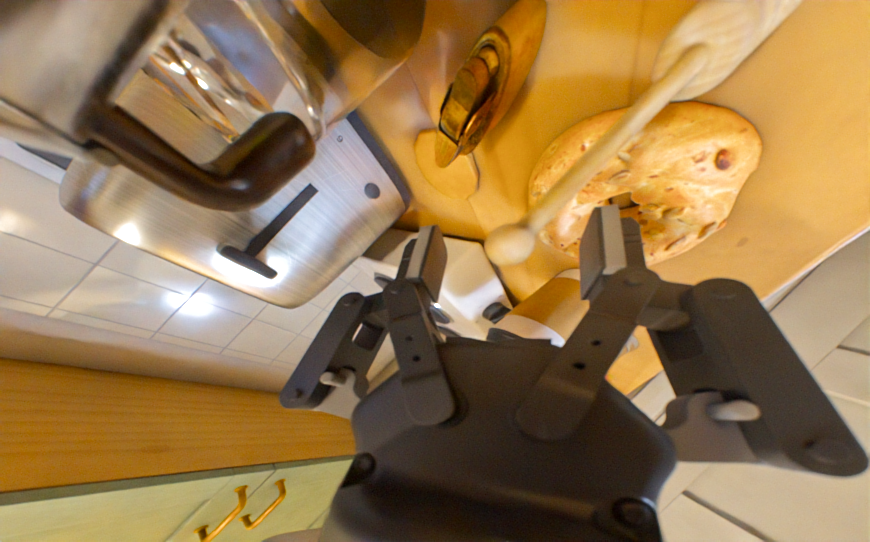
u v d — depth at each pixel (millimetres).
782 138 82
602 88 94
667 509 436
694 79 66
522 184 156
